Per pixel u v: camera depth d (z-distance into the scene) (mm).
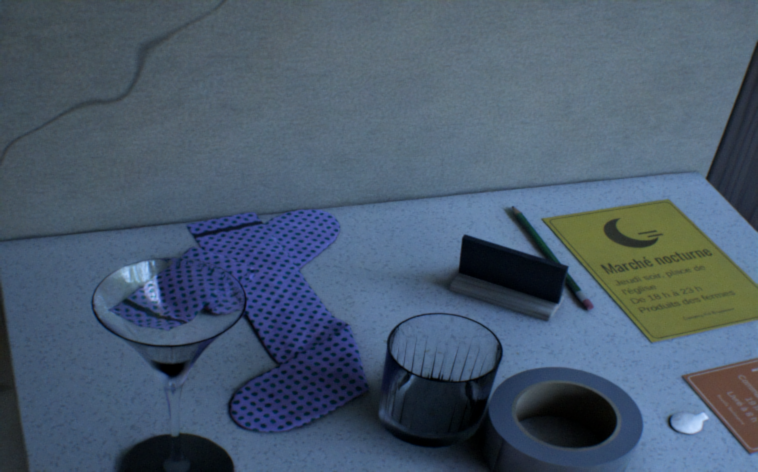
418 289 1069
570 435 931
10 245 1070
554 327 1041
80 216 1089
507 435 864
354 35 1029
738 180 1322
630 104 1187
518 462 860
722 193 1330
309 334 1001
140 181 1079
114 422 900
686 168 1283
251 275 1055
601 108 1180
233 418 913
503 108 1142
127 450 877
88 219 1094
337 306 1040
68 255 1066
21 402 908
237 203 1133
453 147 1161
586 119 1185
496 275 1056
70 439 881
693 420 953
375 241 1124
